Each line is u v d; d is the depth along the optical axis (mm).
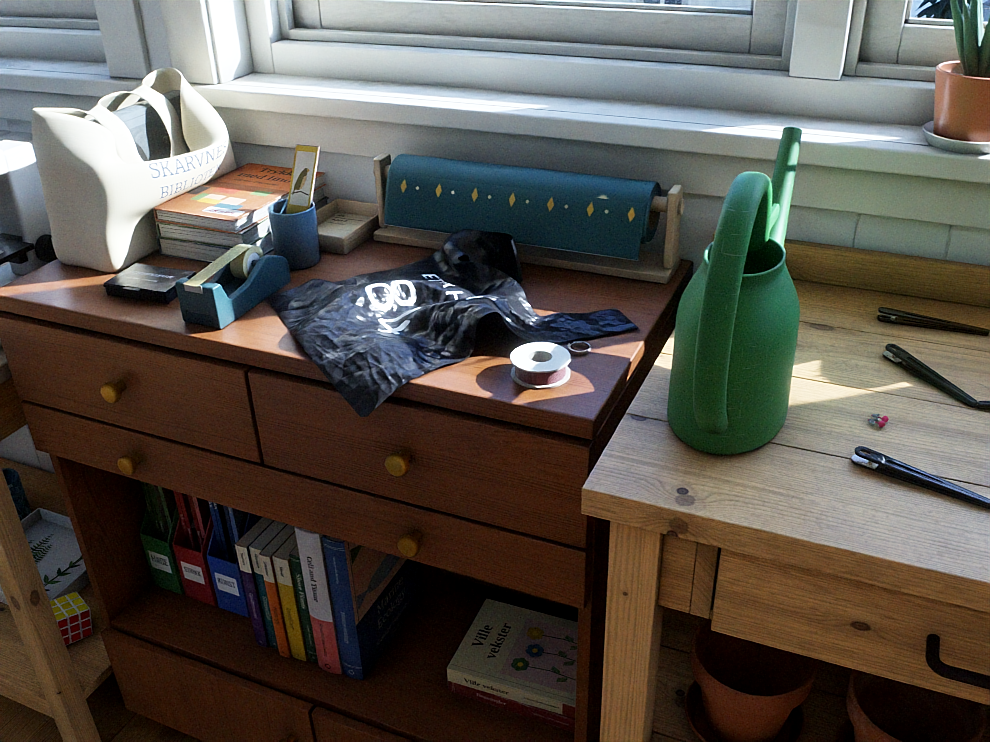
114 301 1123
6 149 1265
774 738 957
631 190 1096
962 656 725
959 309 1044
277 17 1390
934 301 1063
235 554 1423
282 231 1160
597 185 1111
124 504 1432
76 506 1340
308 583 1270
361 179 1343
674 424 837
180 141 1306
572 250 1127
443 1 1309
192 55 1345
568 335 1008
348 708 1293
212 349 1035
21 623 1368
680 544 808
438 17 1316
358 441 1002
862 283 1091
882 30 1096
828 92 1104
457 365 965
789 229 1125
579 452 887
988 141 984
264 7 1361
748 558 765
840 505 751
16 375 1205
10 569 1303
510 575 1004
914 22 1088
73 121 1141
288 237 1162
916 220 1050
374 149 1298
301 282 1154
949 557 693
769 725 920
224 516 1406
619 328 1019
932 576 685
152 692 1460
